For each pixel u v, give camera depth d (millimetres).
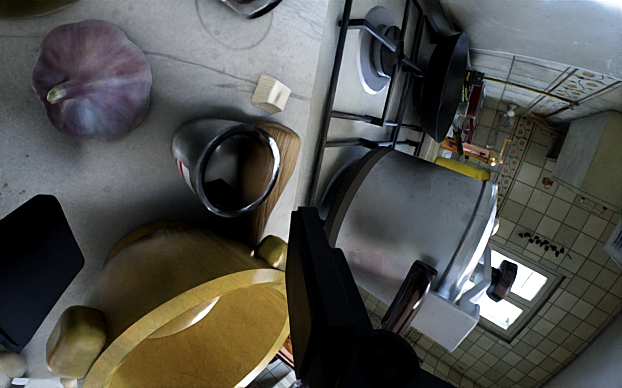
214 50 132
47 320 104
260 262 113
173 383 127
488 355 1537
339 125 301
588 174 492
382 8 261
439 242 208
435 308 175
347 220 275
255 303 171
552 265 1160
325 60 233
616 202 427
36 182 85
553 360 1121
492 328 1540
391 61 285
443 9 325
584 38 203
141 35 98
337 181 349
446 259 200
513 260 1395
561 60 305
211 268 91
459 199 218
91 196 111
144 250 97
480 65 632
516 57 452
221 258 100
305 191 304
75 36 59
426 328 183
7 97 62
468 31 373
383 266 246
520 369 1320
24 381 89
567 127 849
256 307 171
